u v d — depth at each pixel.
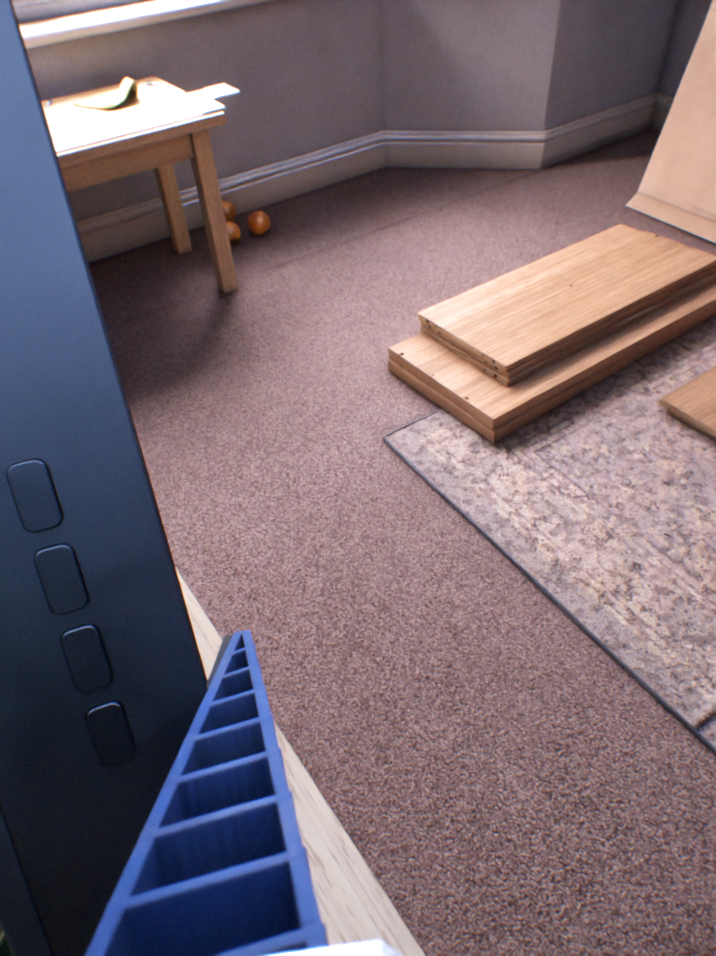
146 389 1.624
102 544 0.095
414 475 1.371
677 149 2.048
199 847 0.070
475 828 0.898
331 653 1.094
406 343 1.602
